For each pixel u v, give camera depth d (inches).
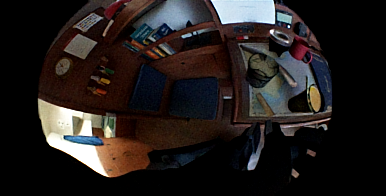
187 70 25.28
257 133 2.02
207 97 25.19
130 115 19.19
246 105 8.59
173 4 9.02
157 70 27.23
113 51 13.82
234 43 11.42
